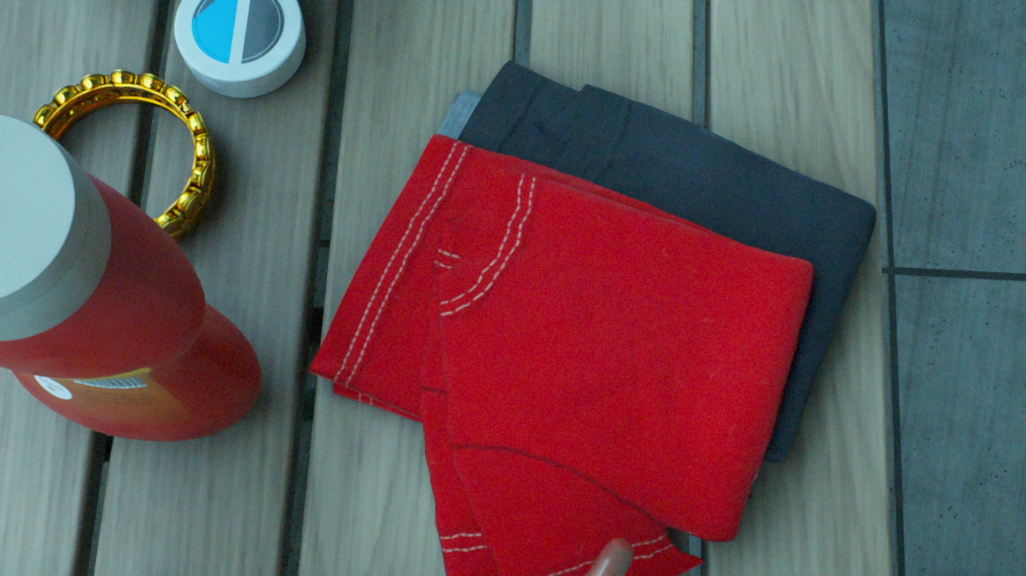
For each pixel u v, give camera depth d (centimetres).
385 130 53.5
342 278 51.6
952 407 126.0
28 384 46.0
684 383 47.7
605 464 47.6
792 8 55.2
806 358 48.4
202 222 52.3
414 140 53.4
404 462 49.5
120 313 36.2
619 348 48.1
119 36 54.7
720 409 47.0
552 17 55.0
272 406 50.1
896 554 122.0
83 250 33.8
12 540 48.6
